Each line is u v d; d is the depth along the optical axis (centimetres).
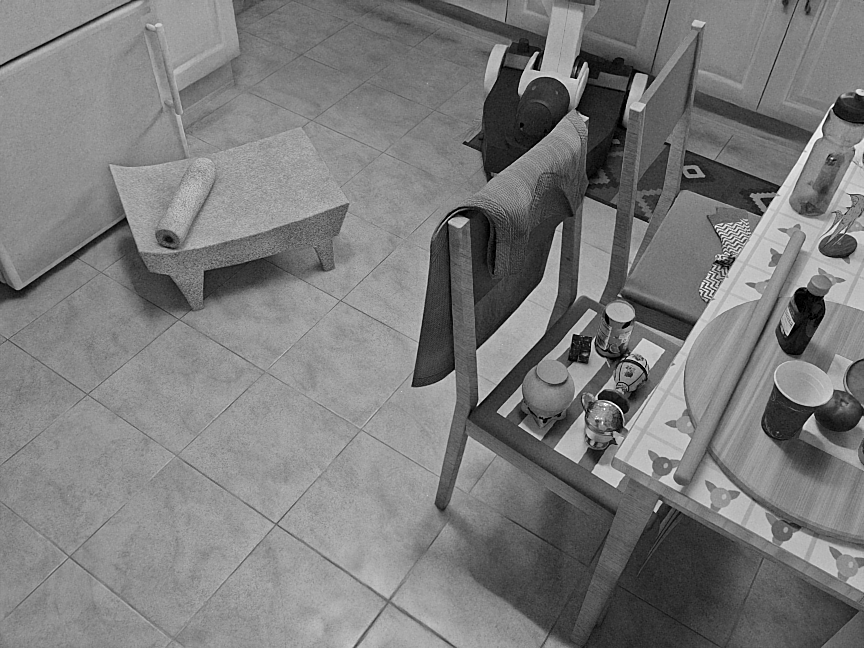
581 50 319.9
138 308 236.5
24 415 210.4
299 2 361.4
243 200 235.3
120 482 198.3
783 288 144.1
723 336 133.4
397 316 237.7
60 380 218.2
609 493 148.4
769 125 295.0
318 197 235.3
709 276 186.7
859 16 250.2
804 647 176.9
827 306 138.8
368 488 199.4
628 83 296.3
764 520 113.3
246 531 190.8
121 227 259.4
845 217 144.3
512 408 160.3
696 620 180.1
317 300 240.9
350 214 267.2
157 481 198.8
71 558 185.0
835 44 259.1
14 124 208.8
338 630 176.0
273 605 179.2
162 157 257.8
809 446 119.5
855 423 117.6
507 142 265.1
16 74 203.1
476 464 205.0
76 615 176.3
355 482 200.4
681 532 194.3
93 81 223.3
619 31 298.7
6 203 217.2
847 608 183.1
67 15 207.8
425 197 274.3
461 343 148.4
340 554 187.7
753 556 190.8
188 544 188.1
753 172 289.5
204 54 287.4
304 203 233.9
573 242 169.0
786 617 181.2
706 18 277.5
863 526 111.0
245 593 180.8
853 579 107.9
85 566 183.7
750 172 289.5
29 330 229.5
